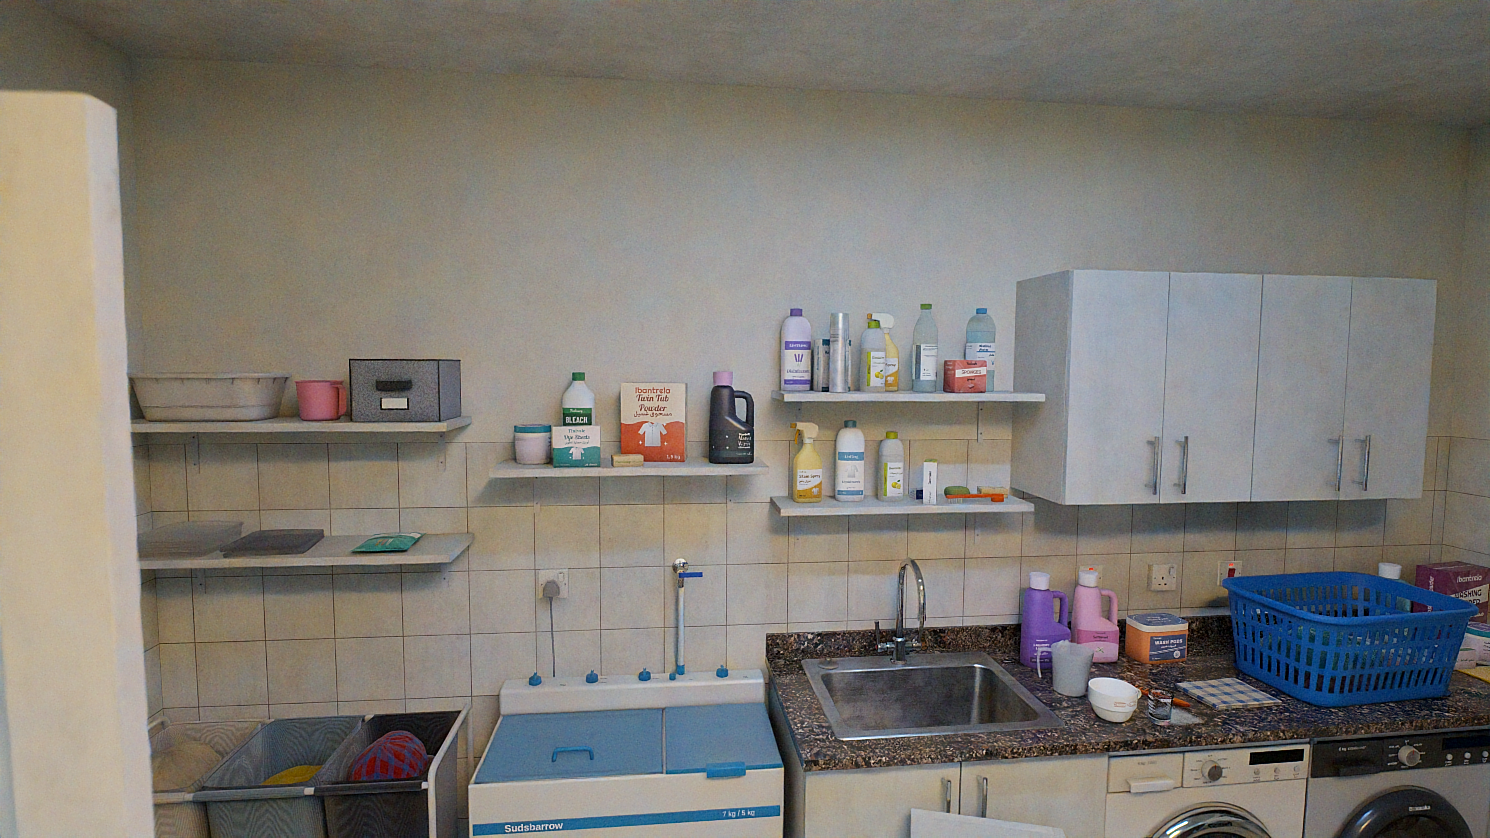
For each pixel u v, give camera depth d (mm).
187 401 1890
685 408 2174
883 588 2387
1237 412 2129
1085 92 2250
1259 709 1979
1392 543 2605
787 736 2009
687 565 2296
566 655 2279
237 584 2148
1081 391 2066
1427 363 2194
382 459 2172
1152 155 2392
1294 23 1778
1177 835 1873
